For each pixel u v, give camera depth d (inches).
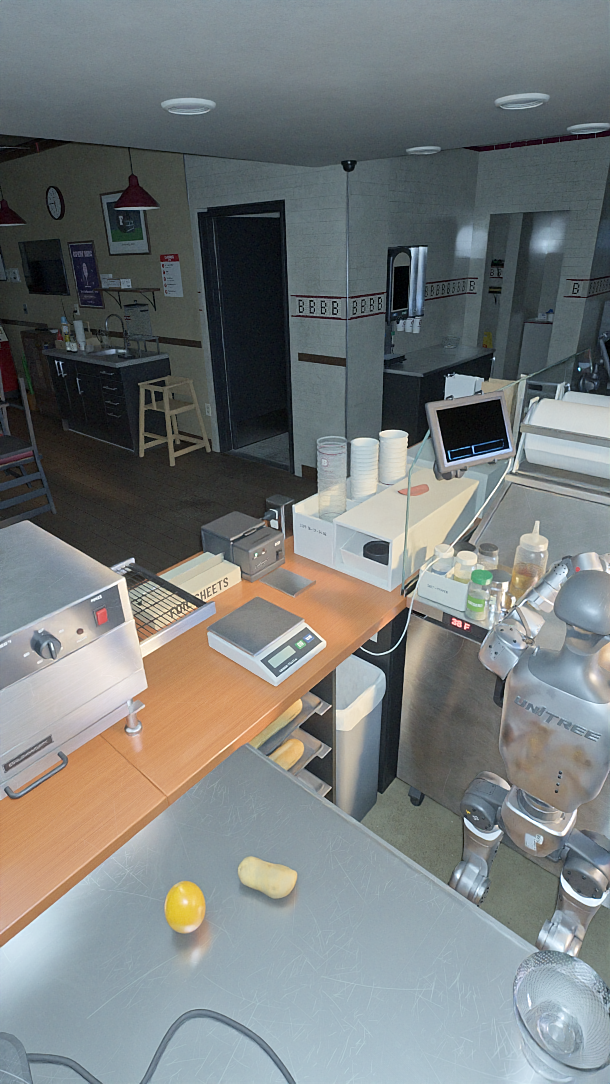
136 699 50.41
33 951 31.60
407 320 190.56
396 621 67.79
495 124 97.74
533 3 47.49
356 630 58.50
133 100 74.70
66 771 43.53
